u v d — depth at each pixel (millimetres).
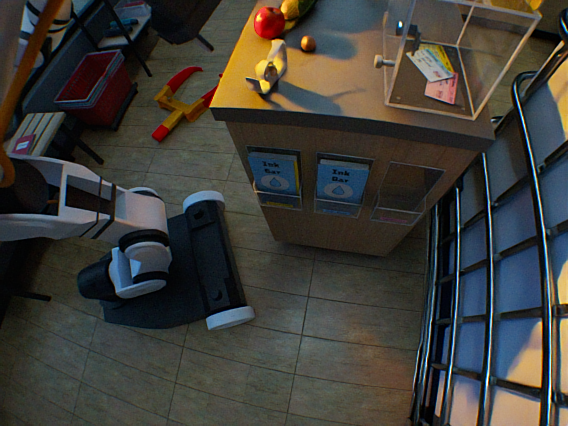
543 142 538
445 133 430
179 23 239
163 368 1148
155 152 1613
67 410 1091
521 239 588
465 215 932
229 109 491
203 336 1191
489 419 536
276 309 1209
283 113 477
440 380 851
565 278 426
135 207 690
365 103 460
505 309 599
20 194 442
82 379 1148
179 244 1187
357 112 454
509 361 533
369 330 1131
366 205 745
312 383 1074
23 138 1218
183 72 1781
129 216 658
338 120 466
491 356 580
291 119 488
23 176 459
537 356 451
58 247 1443
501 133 734
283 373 1101
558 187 479
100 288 972
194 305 1081
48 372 1169
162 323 1064
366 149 523
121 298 1098
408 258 1228
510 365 525
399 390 1021
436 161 505
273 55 469
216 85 1774
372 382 1048
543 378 389
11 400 1120
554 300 443
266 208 902
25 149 1182
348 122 465
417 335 1097
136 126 1721
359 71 492
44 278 1376
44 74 1417
